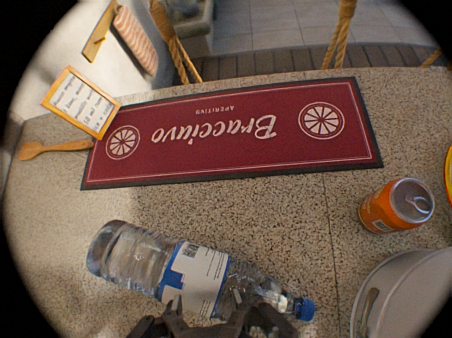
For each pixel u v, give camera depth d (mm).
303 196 363
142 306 338
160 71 1577
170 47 582
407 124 378
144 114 475
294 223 350
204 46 1744
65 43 720
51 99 370
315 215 349
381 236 321
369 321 239
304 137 396
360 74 432
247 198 376
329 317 294
